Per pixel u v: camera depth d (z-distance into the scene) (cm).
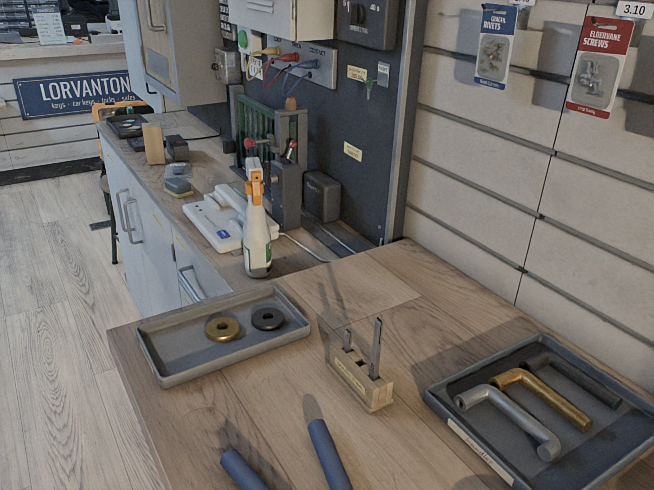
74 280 243.2
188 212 119.6
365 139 105.8
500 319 84.1
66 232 283.1
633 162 65.6
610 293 72.6
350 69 104.3
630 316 70.9
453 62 86.7
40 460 158.4
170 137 155.5
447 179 94.5
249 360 74.2
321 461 58.0
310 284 91.4
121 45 332.8
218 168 148.9
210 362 70.8
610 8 63.5
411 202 104.8
